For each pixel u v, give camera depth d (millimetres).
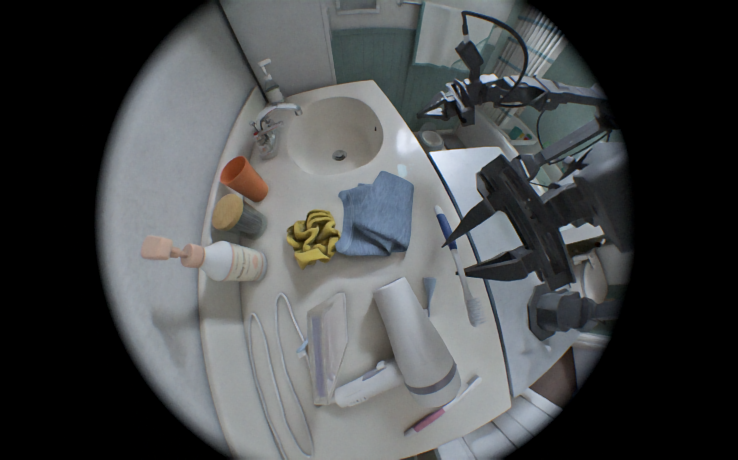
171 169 152
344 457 130
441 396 121
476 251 416
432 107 259
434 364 142
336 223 301
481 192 475
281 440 138
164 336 93
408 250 279
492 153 564
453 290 249
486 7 406
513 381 251
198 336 140
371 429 157
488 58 733
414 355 153
